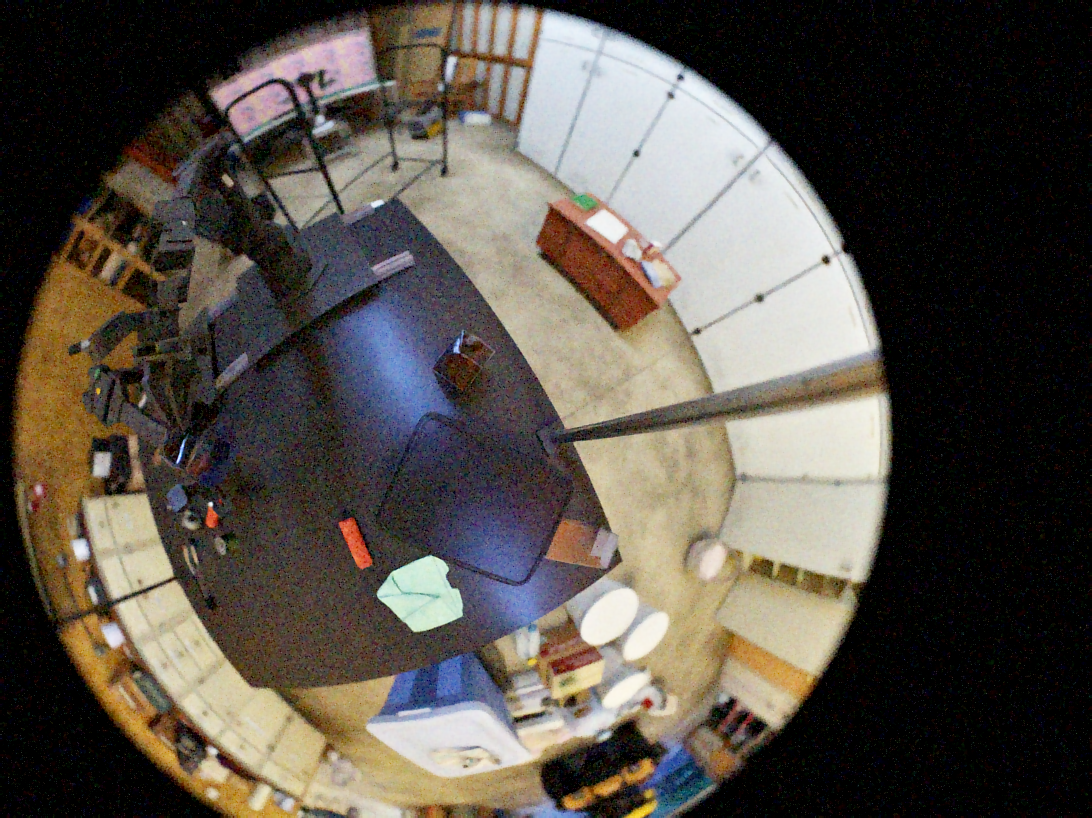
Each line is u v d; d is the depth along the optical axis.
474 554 0.392
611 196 1.096
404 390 0.514
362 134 1.438
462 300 0.529
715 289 0.836
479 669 0.742
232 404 0.510
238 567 0.482
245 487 0.497
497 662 0.949
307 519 0.495
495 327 0.525
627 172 0.794
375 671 0.469
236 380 0.514
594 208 0.867
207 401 0.474
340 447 0.506
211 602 0.457
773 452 0.776
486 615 0.485
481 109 1.464
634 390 1.239
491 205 1.319
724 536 1.098
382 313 0.526
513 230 1.302
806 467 0.464
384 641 0.477
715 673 1.039
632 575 1.169
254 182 1.395
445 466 0.401
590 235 0.850
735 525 1.035
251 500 0.496
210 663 0.701
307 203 1.328
